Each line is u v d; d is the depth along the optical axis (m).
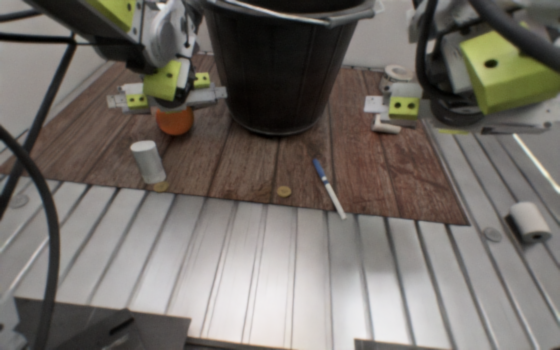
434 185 0.547
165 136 0.602
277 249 0.436
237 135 0.619
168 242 0.433
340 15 0.411
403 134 0.656
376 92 0.785
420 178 0.558
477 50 0.186
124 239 0.445
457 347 0.356
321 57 0.477
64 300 0.367
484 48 0.185
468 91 0.207
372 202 0.508
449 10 0.204
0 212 0.232
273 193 0.510
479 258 0.445
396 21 0.796
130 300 0.379
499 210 0.516
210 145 0.591
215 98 0.525
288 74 0.485
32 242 0.421
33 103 0.606
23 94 0.581
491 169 0.593
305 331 0.358
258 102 0.541
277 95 0.520
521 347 0.360
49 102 0.261
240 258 0.422
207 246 0.432
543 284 0.421
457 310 0.387
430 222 0.488
